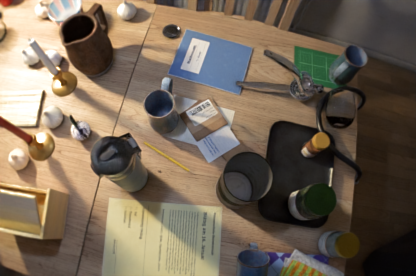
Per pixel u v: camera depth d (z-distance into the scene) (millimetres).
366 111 1717
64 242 702
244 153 609
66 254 694
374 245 1477
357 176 844
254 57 903
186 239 731
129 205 746
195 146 806
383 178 1596
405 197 1571
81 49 703
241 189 777
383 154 1641
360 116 1703
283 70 898
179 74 862
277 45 924
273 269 721
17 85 820
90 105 818
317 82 892
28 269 671
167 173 778
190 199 763
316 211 632
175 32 906
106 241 713
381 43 1708
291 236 752
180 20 926
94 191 749
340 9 1544
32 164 755
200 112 827
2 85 817
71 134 789
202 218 750
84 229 717
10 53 852
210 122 820
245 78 879
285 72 896
